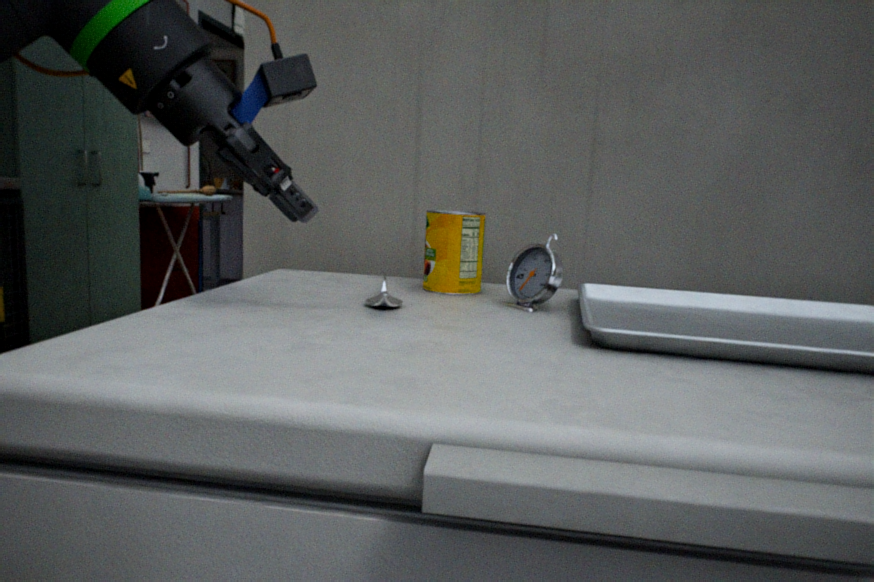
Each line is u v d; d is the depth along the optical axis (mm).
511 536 353
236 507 373
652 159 920
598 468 326
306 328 547
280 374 412
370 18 944
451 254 758
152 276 3694
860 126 877
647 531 303
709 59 891
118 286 2793
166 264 3834
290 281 803
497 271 974
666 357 512
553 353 505
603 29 903
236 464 365
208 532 378
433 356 477
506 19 919
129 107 547
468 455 334
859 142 880
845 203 894
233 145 533
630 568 346
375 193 981
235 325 544
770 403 405
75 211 2488
